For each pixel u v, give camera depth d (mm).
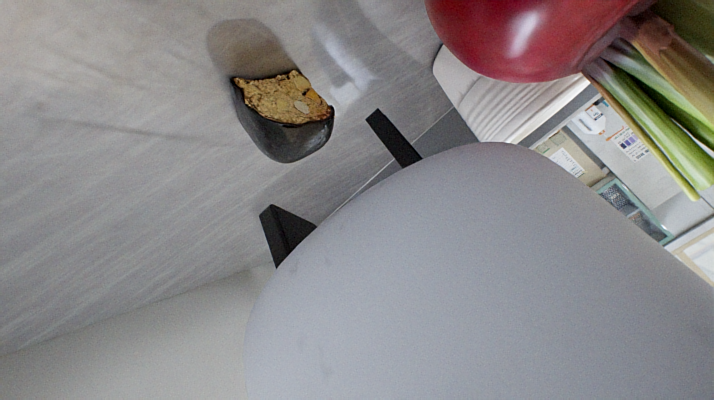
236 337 300
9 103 71
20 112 74
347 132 197
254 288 358
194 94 101
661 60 70
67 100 78
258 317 56
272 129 103
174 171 125
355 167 262
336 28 117
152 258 173
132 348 235
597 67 89
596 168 2804
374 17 124
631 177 2712
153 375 232
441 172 51
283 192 211
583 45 78
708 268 3276
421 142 302
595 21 71
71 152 91
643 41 71
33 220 102
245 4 87
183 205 149
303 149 115
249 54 102
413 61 174
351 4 111
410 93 207
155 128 102
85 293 159
